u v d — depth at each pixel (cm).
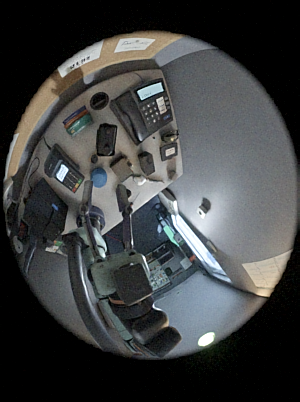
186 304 94.0
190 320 38.7
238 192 25.4
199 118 24.4
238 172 21.8
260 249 13.8
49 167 13.2
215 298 54.8
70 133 15.2
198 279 189.6
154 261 372.9
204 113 20.8
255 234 18.5
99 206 39.8
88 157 25.6
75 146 20.3
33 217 8.5
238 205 27.6
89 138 22.0
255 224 18.4
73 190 24.5
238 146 16.7
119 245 163.7
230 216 35.6
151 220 222.6
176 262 350.2
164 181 54.5
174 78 16.1
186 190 72.8
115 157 31.8
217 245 62.1
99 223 39.2
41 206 11.9
